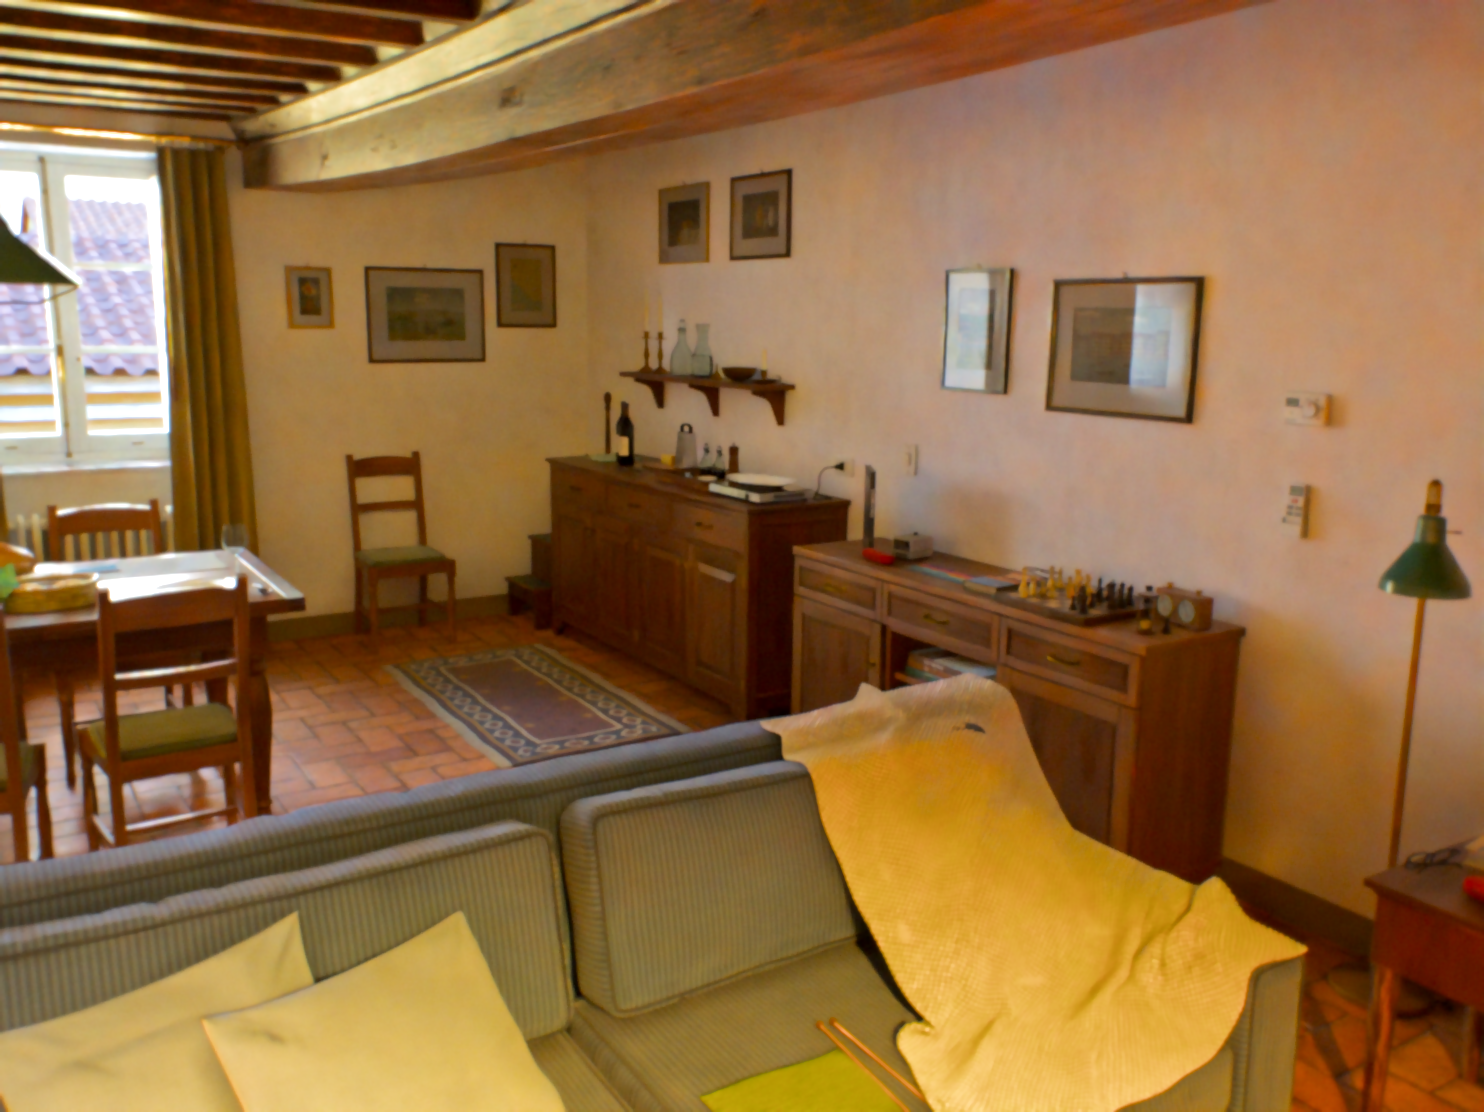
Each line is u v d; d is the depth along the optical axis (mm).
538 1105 1768
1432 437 3051
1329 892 3392
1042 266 4059
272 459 6159
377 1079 1638
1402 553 2615
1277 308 3367
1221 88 3454
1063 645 3565
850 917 2403
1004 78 4129
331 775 4515
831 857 2383
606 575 5912
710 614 5118
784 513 4888
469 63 3368
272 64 4142
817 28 2098
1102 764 3476
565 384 6919
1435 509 2590
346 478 6364
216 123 5791
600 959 2170
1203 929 2280
